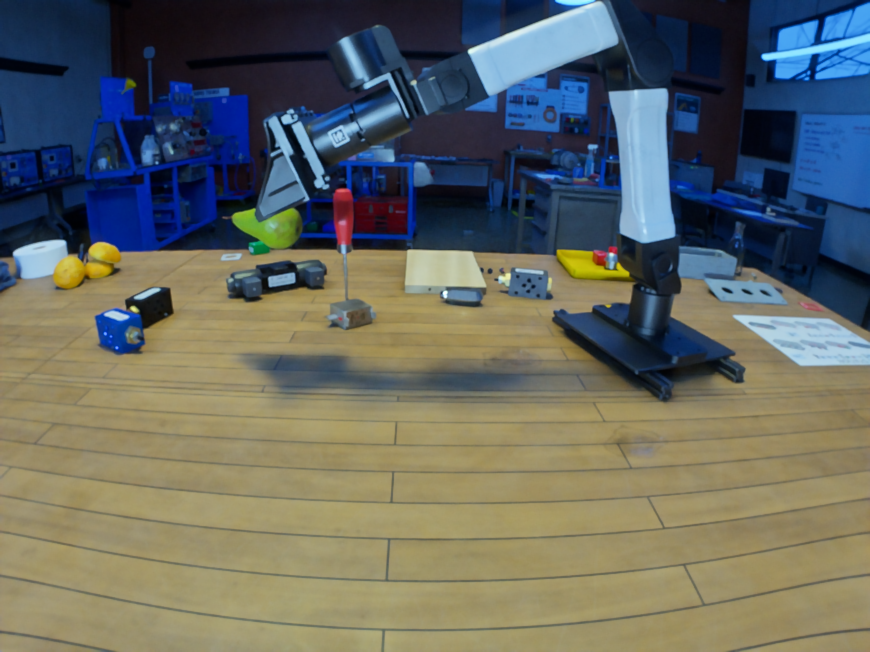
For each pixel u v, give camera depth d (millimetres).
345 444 487
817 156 5761
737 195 5564
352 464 458
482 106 7615
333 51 480
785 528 361
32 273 994
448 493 424
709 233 6929
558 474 449
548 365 660
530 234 5935
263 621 294
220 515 384
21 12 4887
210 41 7081
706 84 7292
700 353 618
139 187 4010
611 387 605
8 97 4900
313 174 557
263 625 291
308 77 7395
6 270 932
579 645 281
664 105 547
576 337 744
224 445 474
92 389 556
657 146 573
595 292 962
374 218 4862
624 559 349
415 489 428
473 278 964
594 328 715
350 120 511
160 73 7236
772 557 333
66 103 6066
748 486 419
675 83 7373
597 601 314
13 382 555
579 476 446
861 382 613
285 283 913
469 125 7740
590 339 683
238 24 6998
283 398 563
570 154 4017
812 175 5918
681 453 475
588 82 7433
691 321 831
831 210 5606
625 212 636
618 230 3442
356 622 299
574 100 7562
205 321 771
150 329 735
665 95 540
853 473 420
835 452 457
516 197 7739
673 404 566
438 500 416
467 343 720
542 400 575
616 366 655
